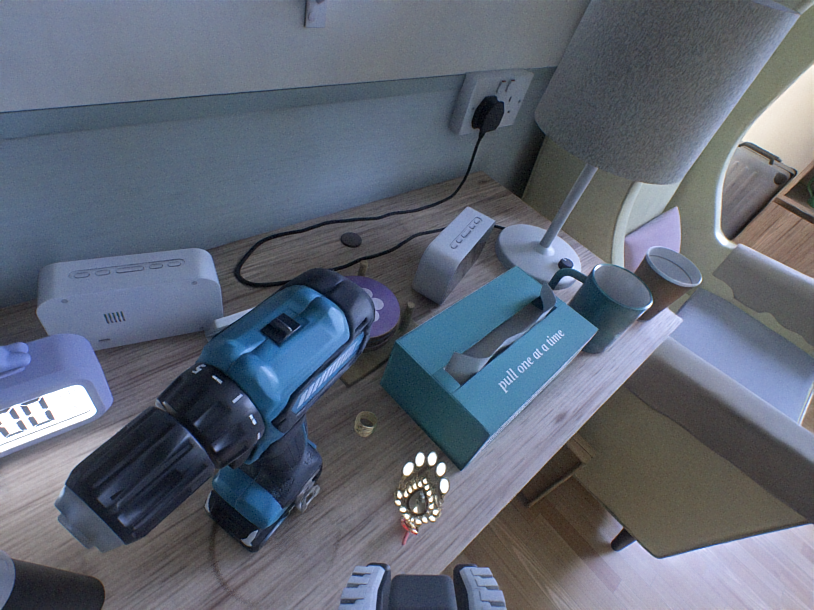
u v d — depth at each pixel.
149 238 0.482
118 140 0.395
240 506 0.316
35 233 0.402
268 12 0.406
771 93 1.061
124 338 0.422
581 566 1.130
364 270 0.523
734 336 1.152
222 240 0.551
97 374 0.343
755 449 0.760
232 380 0.199
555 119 0.499
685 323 1.146
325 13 0.438
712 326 1.155
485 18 0.592
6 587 0.205
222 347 0.204
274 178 0.539
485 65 0.657
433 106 0.641
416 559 0.364
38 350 0.327
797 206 1.942
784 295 1.160
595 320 0.537
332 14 0.448
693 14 0.381
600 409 0.991
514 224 0.752
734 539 0.871
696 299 1.235
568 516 1.213
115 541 0.166
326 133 0.545
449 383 0.396
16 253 0.403
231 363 0.200
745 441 0.767
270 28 0.417
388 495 0.394
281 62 0.447
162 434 0.179
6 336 0.410
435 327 0.439
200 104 0.419
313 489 0.344
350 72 0.509
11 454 0.346
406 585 0.153
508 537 1.136
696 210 1.250
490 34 0.619
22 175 0.365
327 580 0.339
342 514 0.374
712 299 1.236
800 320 1.156
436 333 0.434
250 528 0.317
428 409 0.422
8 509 0.322
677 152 0.464
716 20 0.379
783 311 1.174
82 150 0.382
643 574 1.154
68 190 0.396
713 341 1.113
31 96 0.335
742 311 1.216
